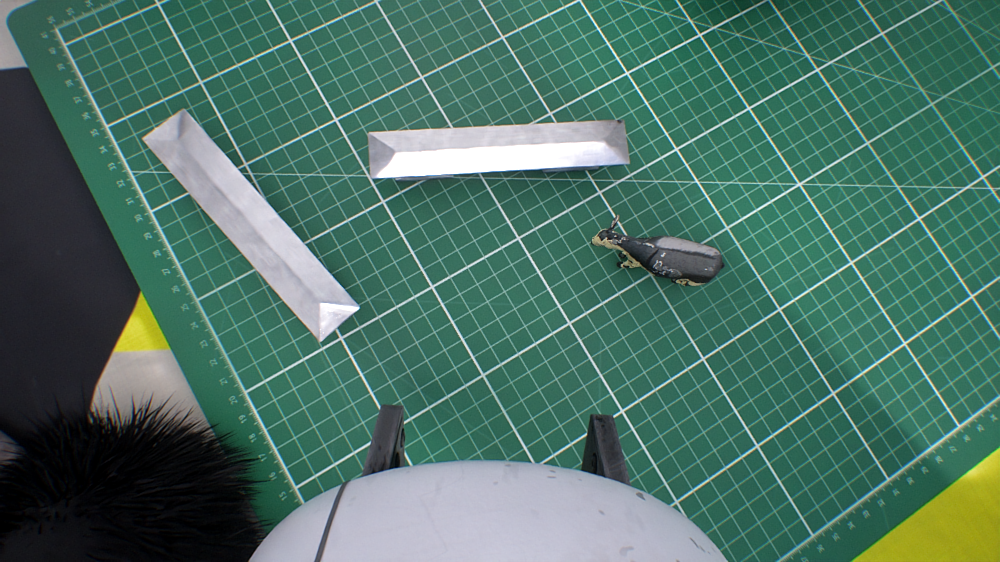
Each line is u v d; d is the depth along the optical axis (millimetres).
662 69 316
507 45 310
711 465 281
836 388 293
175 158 260
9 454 241
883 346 300
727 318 294
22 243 271
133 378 266
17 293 267
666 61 317
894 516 285
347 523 70
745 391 289
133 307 271
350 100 296
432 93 301
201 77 291
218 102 290
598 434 104
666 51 318
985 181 322
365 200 288
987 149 326
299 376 271
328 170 289
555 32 313
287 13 301
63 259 272
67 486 188
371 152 270
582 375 283
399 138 272
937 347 302
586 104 308
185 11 296
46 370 263
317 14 303
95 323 268
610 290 291
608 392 282
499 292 286
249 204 259
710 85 317
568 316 287
